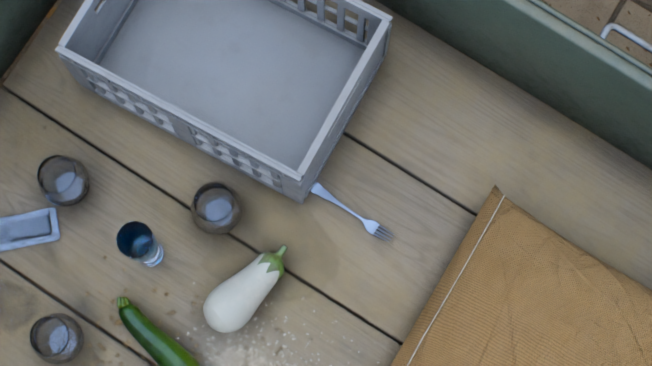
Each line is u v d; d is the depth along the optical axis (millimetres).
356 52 1973
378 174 1937
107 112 1960
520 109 1961
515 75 1919
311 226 1919
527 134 1952
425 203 1927
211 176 1937
